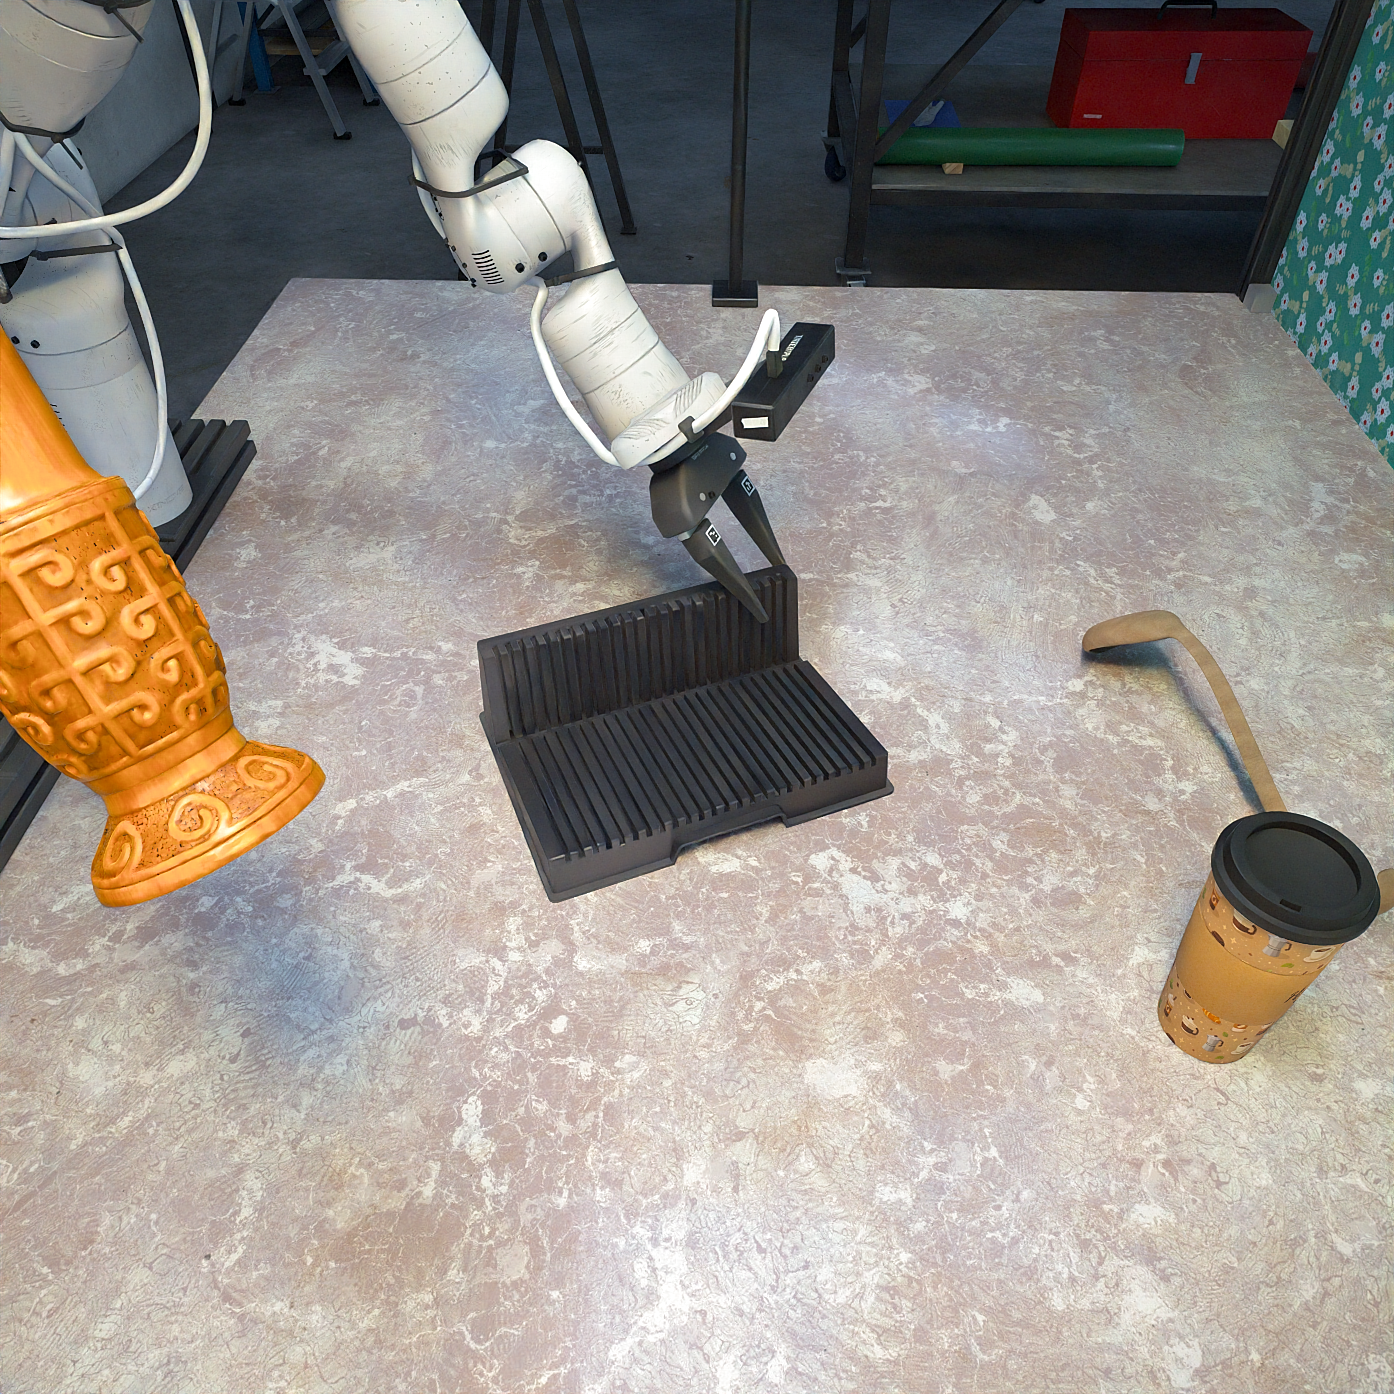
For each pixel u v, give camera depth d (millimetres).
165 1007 703
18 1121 648
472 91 671
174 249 3520
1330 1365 557
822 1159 632
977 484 1140
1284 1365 557
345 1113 652
